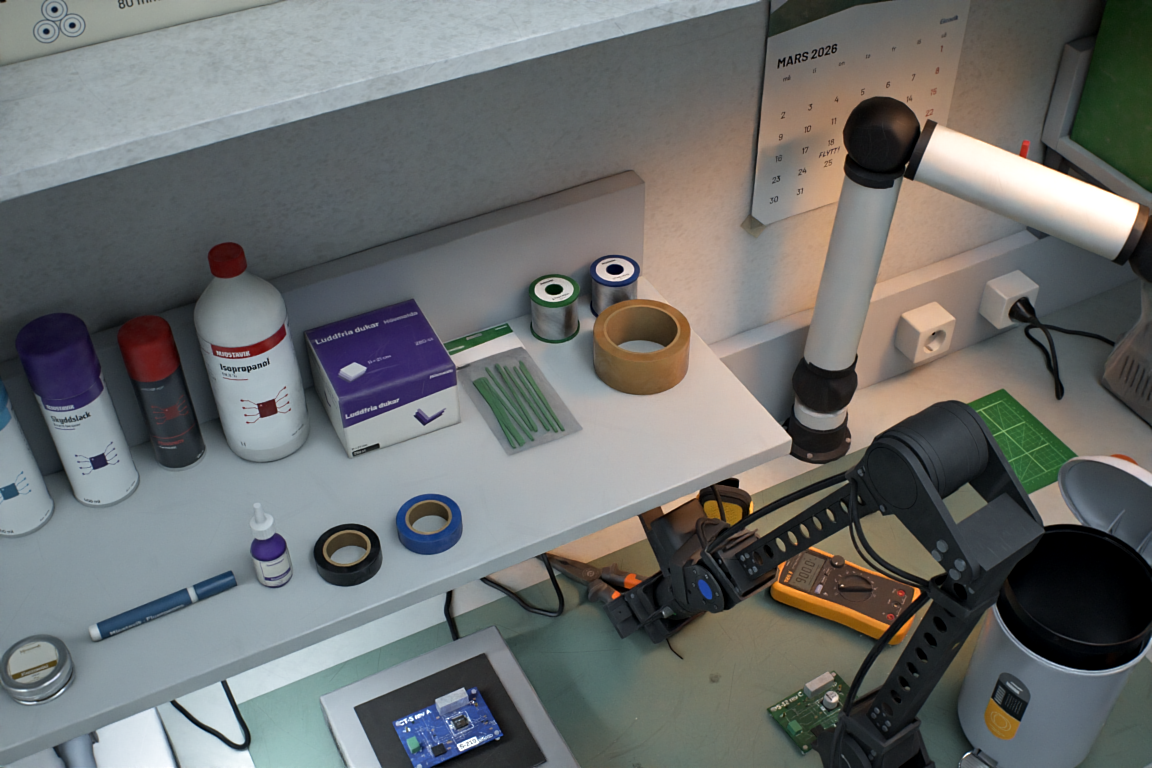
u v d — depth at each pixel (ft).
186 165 3.886
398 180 4.289
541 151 4.497
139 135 2.591
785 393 5.874
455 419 4.343
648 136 4.686
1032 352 6.336
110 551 3.960
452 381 4.227
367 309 4.421
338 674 4.978
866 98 5.072
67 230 3.829
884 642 3.624
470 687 4.678
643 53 4.441
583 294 4.869
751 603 5.210
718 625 5.131
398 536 3.986
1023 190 4.560
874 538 5.454
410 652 5.053
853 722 3.952
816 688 4.804
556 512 4.063
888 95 5.121
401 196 4.335
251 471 4.209
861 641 5.061
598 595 5.185
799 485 5.688
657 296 4.858
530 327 4.717
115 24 2.878
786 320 5.668
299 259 4.297
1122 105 5.322
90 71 2.794
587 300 4.845
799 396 5.651
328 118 4.019
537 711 4.610
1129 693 4.849
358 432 4.184
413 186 4.333
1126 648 4.012
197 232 4.048
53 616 3.774
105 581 3.872
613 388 4.479
